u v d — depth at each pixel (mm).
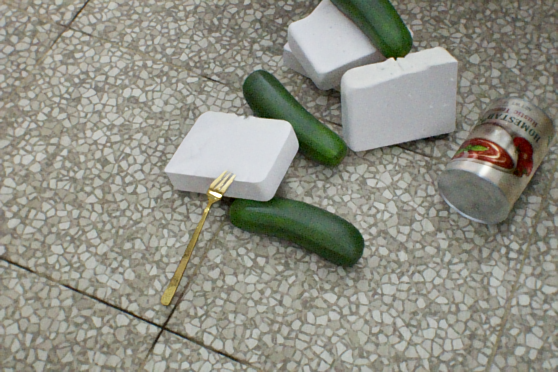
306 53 937
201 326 823
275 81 929
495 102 894
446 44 1024
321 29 954
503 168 831
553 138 882
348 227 835
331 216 840
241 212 855
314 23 959
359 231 843
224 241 875
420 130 922
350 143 914
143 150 940
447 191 879
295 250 868
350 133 906
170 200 903
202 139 899
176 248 871
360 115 892
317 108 971
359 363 801
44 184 916
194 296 841
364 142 915
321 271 855
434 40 1028
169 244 874
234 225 870
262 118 894
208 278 852
